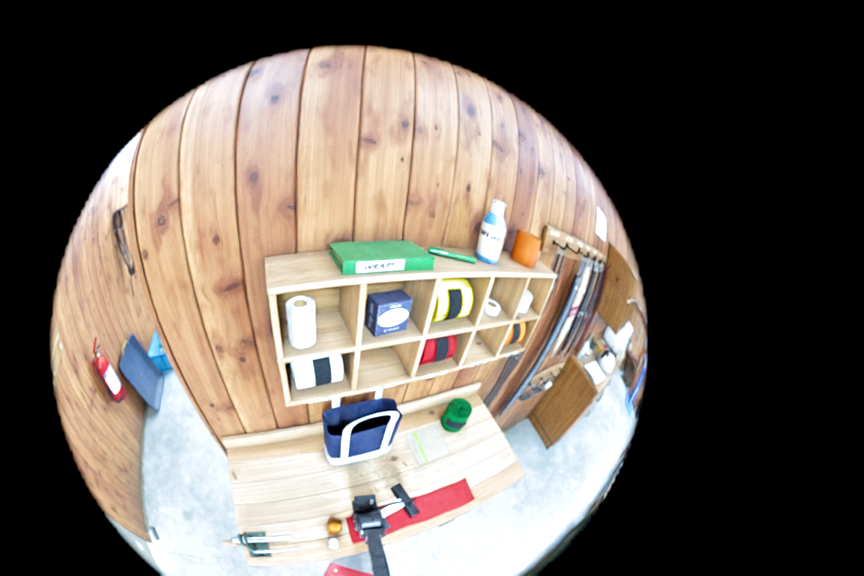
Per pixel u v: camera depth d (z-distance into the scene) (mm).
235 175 436
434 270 567
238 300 630
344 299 660
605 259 980
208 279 567
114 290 1571
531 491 1564
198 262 531
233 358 738
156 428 1862
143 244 441
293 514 817
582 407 1458
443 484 923
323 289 673
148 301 529
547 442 1861
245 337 706
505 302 779
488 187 593
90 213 779
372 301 621
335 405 905
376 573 448
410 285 693
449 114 420
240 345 718
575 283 916
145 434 1784
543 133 418
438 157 512
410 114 418
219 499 1526
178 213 438
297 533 759
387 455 1031
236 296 621
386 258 522
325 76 306
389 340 654
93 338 1197
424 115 422
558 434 1727
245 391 837
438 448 1046
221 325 658
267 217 522
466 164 534
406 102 391
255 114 346
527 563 955
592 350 1552
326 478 942
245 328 688
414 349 730
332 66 280
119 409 1472
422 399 1161
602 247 925
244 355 744
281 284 486
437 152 502
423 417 1172
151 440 1758
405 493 725
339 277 513
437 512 830
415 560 1273
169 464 1639
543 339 1248
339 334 661
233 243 534
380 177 526
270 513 807
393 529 786
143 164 302
